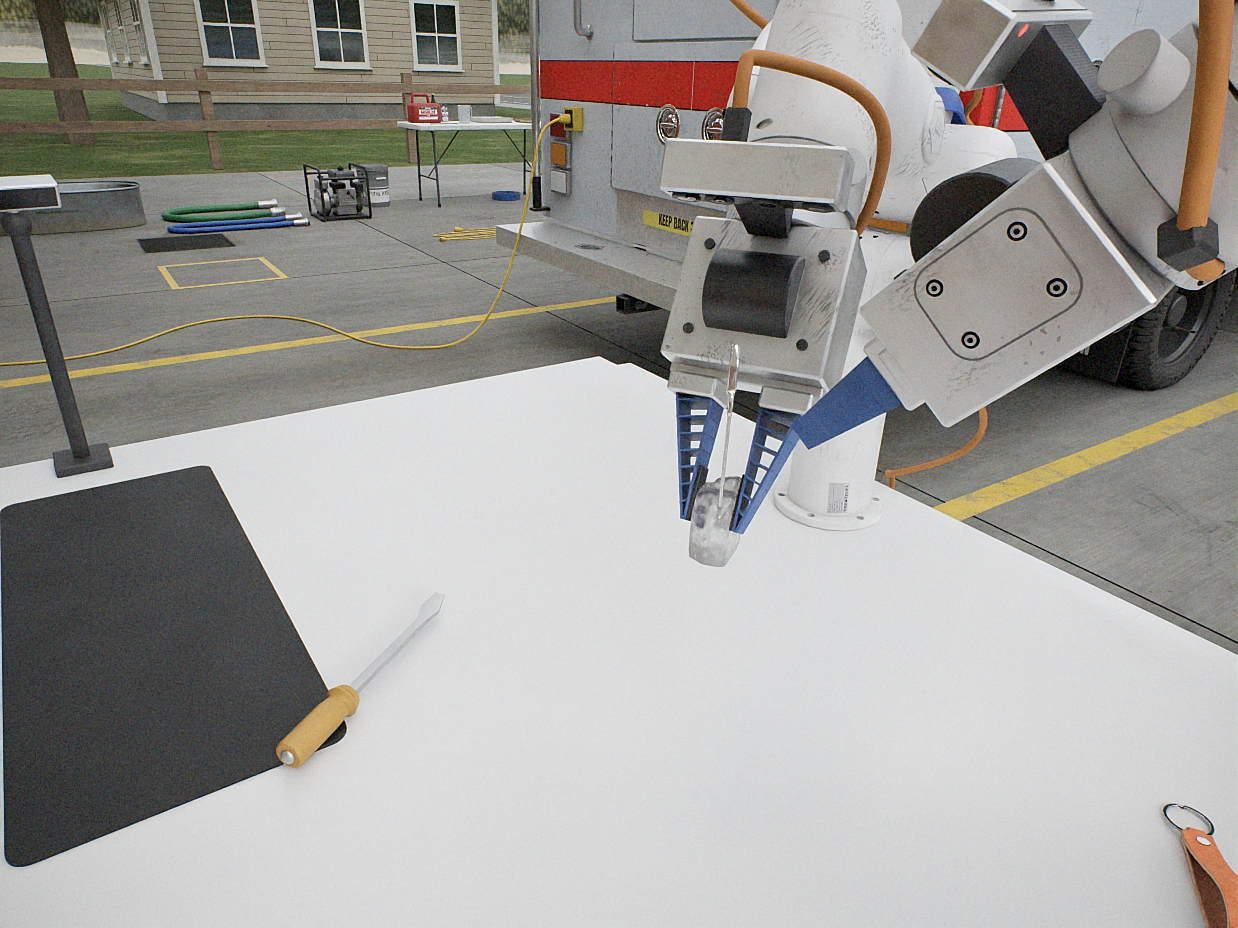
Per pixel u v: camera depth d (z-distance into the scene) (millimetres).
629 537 892
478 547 866
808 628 752
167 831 538
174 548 845
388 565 831
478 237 6582
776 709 655
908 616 773
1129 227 258
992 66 264
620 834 544
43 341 946
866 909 499
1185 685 693
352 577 810
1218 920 496
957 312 291
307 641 718
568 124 3775
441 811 557
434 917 488
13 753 591
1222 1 210
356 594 784
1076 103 274
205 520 898
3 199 873
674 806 566
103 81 9380
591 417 1200
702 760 604
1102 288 259
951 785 588
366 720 633
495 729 628
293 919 484
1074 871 526
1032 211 264
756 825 553
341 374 3583
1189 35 244
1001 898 508
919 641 739
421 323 4326
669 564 845
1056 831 554
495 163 11823
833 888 511
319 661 695
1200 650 741
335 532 887
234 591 779
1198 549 2396
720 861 527
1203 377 3823
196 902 493
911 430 3161
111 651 695
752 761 604
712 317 440
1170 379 3608
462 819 552
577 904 497
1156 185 247
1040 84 278
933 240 310
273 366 3657
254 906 491
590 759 603
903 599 798
